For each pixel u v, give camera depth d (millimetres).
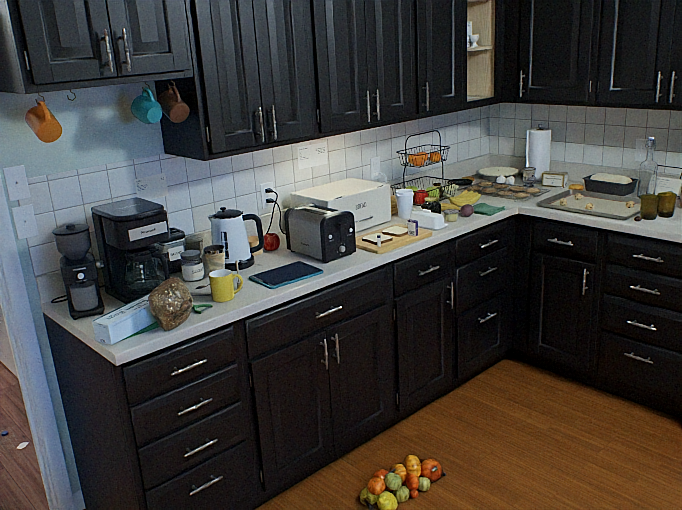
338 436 2804
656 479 2724
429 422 3205
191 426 2294
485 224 3187
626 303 3069
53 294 2480
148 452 2192
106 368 2111
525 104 3880
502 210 3278
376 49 2916
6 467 3058
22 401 3617
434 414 3267
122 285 2460
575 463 2850
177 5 2254
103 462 2404
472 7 3576
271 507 2698
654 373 3050
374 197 3090
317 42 2682
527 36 3406
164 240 2349
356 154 3398
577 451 2927
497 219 3246
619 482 2720
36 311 2471
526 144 3944
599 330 3225
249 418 2478
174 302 2133
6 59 2055
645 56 3007
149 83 2586
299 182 3184
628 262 3010
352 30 2803
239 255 2668
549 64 3359
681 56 2895
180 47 2292
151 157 2651
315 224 2670
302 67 2657
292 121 2688
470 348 3344
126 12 2150
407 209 3224
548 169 3764
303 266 2643
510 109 3963
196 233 2850
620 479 2737
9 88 2104
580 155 3710
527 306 3503
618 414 3177
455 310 3217
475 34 3606
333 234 2671
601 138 3595
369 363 2846
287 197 3154
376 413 2951
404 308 2926
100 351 2112
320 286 2540
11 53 2008
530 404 3302
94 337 2148
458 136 3920
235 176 2934
